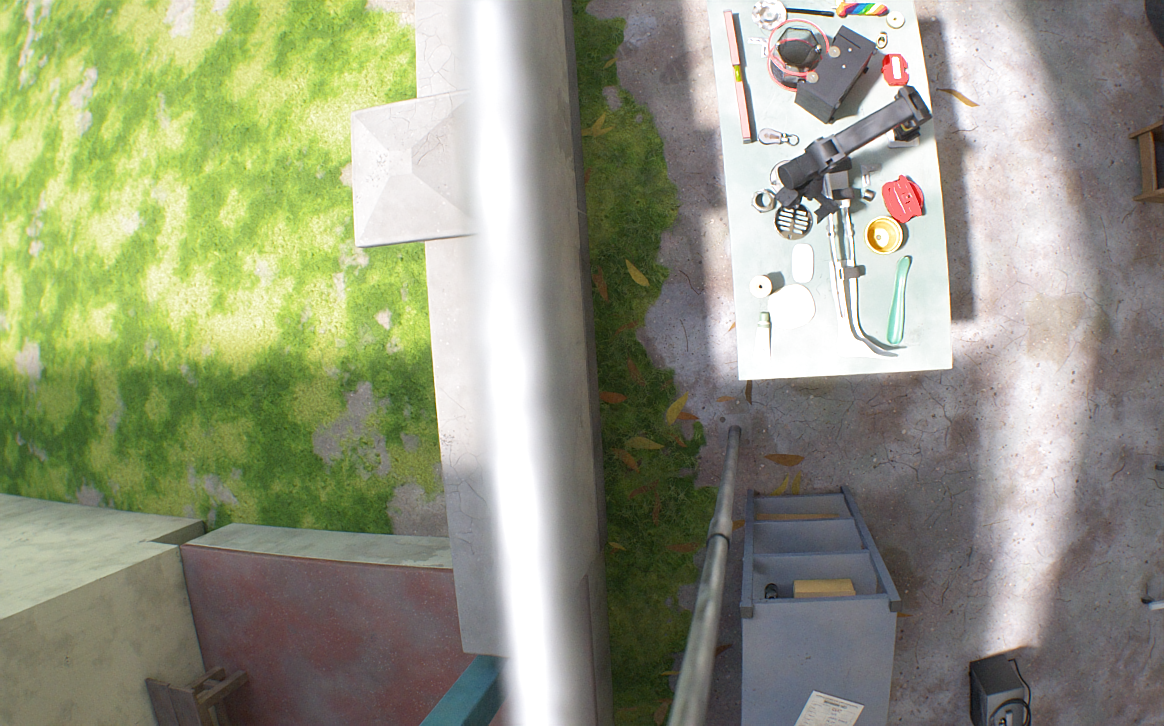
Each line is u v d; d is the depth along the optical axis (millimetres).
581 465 2597
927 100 1852
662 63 2769
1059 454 2487
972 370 2562
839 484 2715
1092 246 2404
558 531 269
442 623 2693
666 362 2847
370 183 1713
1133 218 2346
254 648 2943
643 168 2816
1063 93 2383
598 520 2791
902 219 1863
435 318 1900
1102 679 2457
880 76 1879
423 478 3144
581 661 276
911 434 2636
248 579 2914
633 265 2847
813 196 1689
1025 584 2542
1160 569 2378
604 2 2805
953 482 2603
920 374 2614
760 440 2779
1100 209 2383
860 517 2282
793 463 2747
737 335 2030
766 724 1717
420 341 3102
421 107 1693
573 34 2823
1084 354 2440
